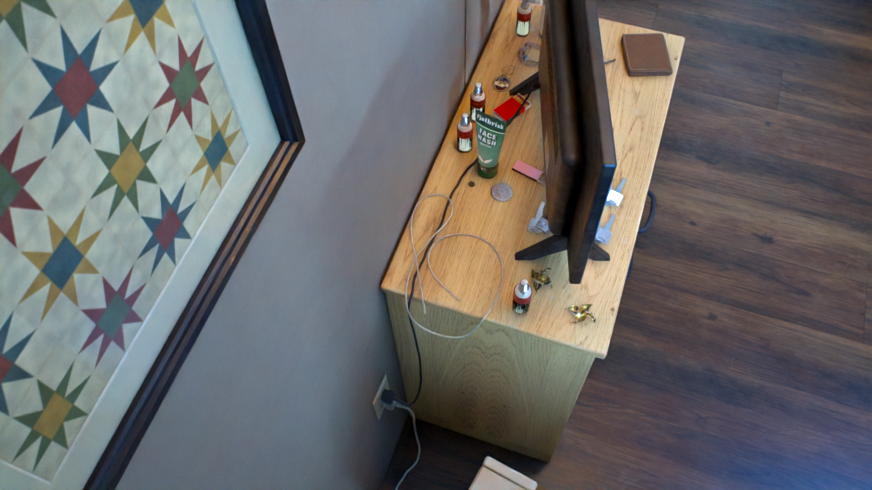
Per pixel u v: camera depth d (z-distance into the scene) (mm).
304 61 752
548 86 1234
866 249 2194
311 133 822
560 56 1159
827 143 2400
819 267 2168
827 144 2398
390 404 1572
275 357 909
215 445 806
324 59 799
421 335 1446
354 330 1226
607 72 1517
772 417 1944
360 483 1627
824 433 1917
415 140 1260
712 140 2419
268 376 904
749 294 2130
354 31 858
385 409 1664
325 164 890
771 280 2151
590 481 1876
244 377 832
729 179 2338
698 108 2490
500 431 1812
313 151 842
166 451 699
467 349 1425
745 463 1885
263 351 866
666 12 2730
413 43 1093
